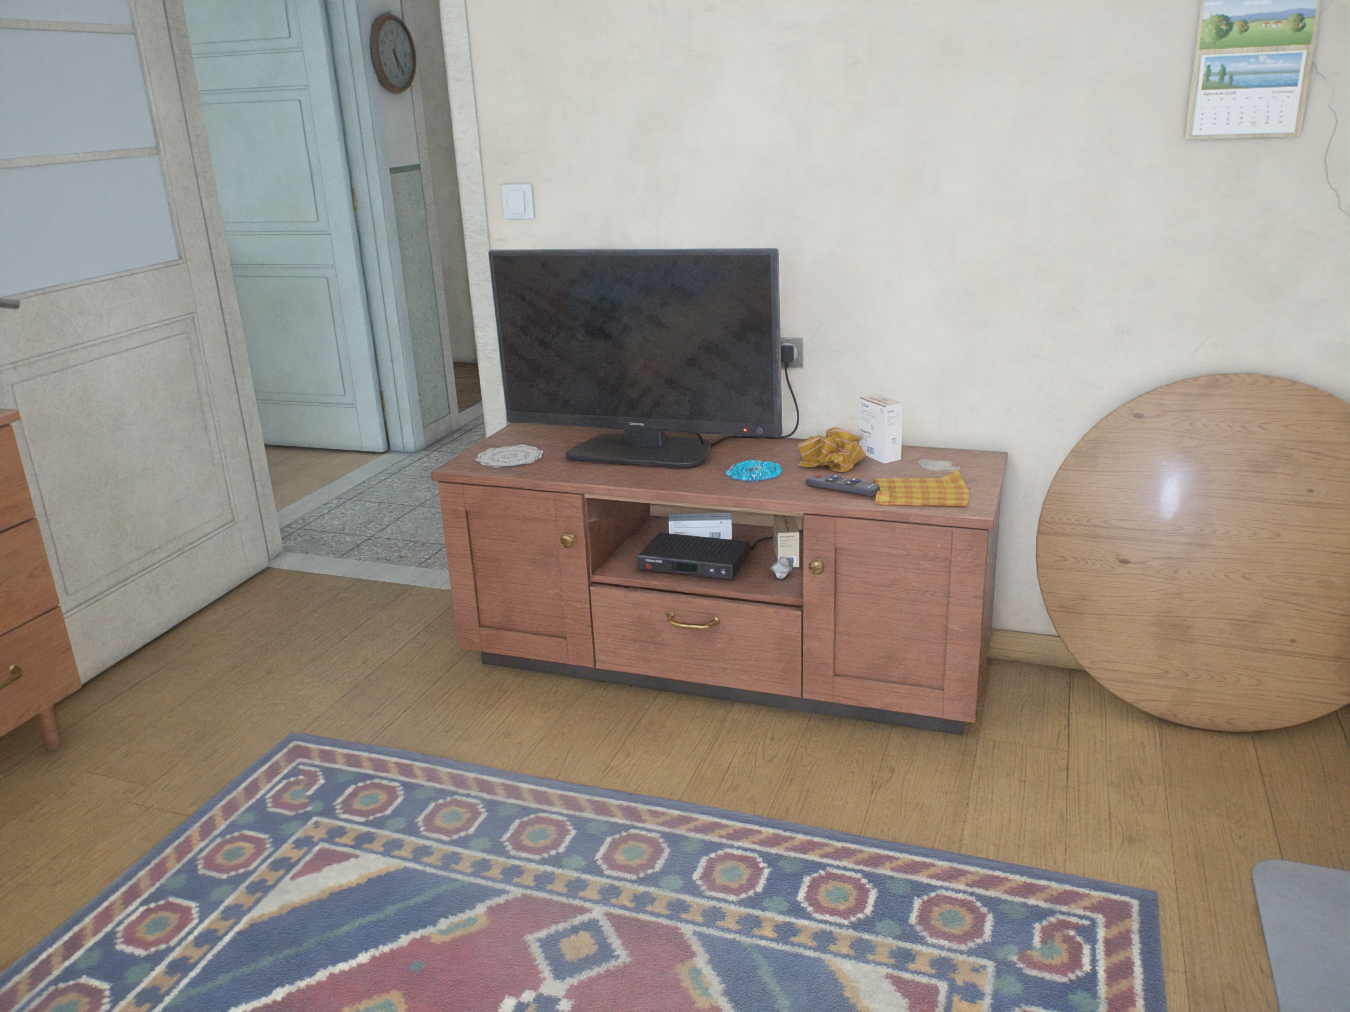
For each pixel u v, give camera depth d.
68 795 2.385
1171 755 2.353
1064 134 2.310
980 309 2.493
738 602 2.477
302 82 4.130
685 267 2.449
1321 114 2.144
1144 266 2.346
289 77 4.140
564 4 2.573
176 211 3.033
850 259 2.553
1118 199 2.318
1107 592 2.470
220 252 3.266
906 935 1.883
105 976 1.871
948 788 2.277
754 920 1.931
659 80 2.559
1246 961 1.803
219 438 3.257
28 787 2.420
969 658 2.321
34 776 2.460
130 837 2.237
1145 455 2.412
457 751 2.483
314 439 4.701
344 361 4.521
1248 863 2.025
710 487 2.435
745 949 1.868
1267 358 2.327
